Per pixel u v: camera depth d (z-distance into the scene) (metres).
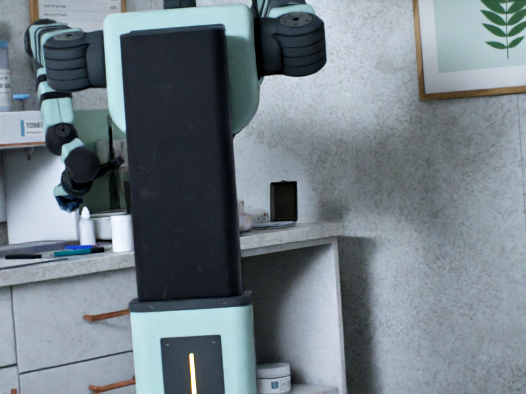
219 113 2.369
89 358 2.827
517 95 3.324
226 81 2.382
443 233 3.492
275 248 3.288
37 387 2.718
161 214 2.378
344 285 3.708
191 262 2.378
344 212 3.692
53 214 3.276
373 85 3.602
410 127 3.535
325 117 3.711
